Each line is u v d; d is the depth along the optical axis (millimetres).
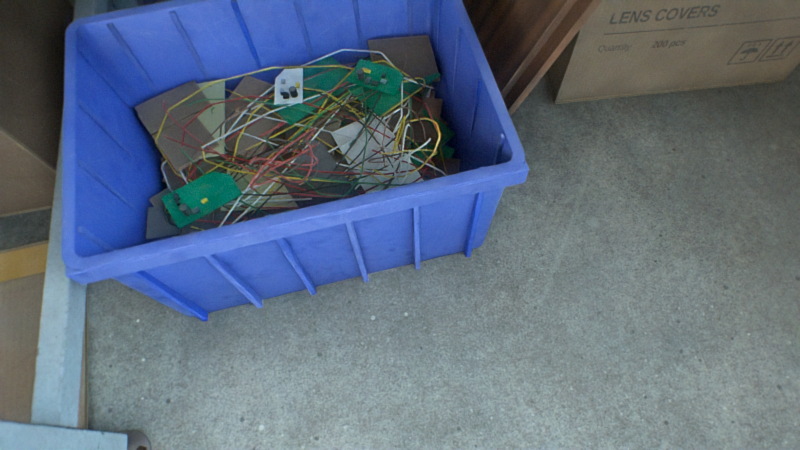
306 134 646
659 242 723
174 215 579
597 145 787
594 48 711
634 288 696
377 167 639
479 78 554
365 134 659
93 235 500
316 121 671
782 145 789
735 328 675
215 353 660
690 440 620
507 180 518
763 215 741
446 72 692
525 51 660
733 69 793
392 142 652
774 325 676
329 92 657
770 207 746
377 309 684
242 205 613
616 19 665
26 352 652
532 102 819
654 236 727
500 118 528
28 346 655
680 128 800
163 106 641
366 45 711
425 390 643
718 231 730
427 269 706
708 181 763
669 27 688
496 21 732
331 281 686
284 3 621
